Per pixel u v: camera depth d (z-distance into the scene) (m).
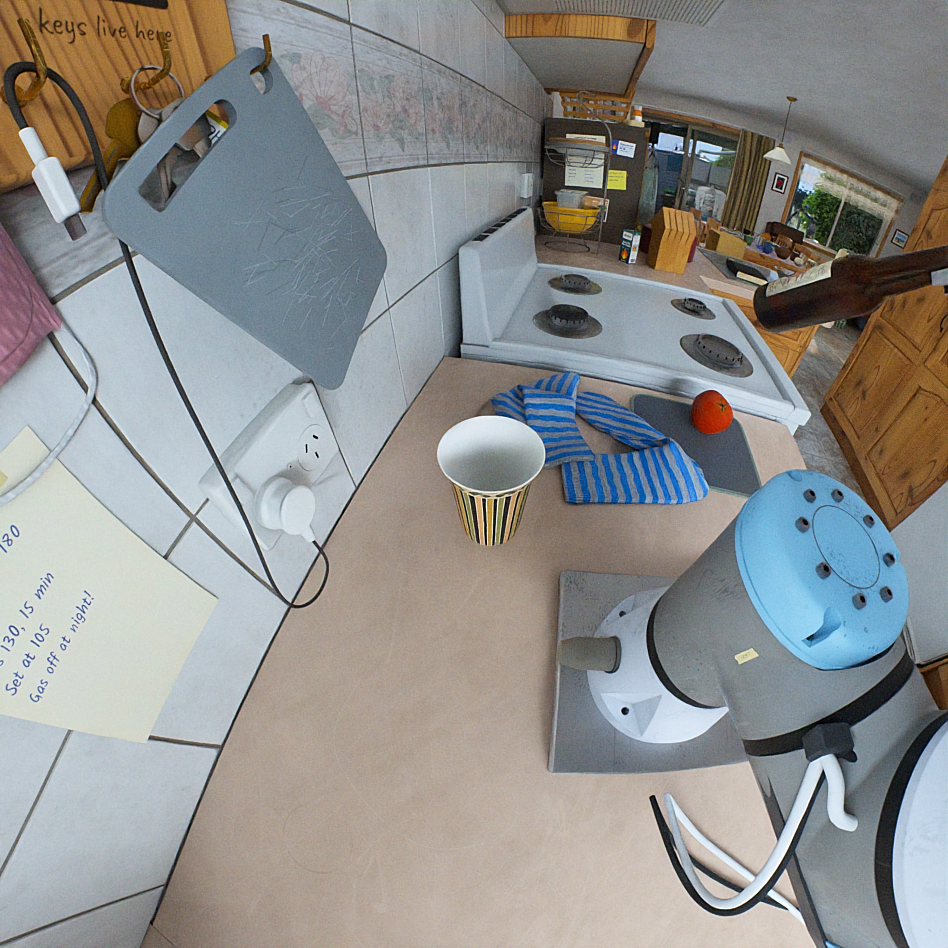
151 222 0.082
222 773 0.199
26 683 0.075
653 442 0.398
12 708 0.065
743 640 0.112
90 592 0.118
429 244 0.432
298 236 0.160
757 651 0.106
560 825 0.188
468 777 0.216
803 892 0.052
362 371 0.363
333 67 0.162
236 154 0.102
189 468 0.183
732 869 0.138
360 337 0.343
